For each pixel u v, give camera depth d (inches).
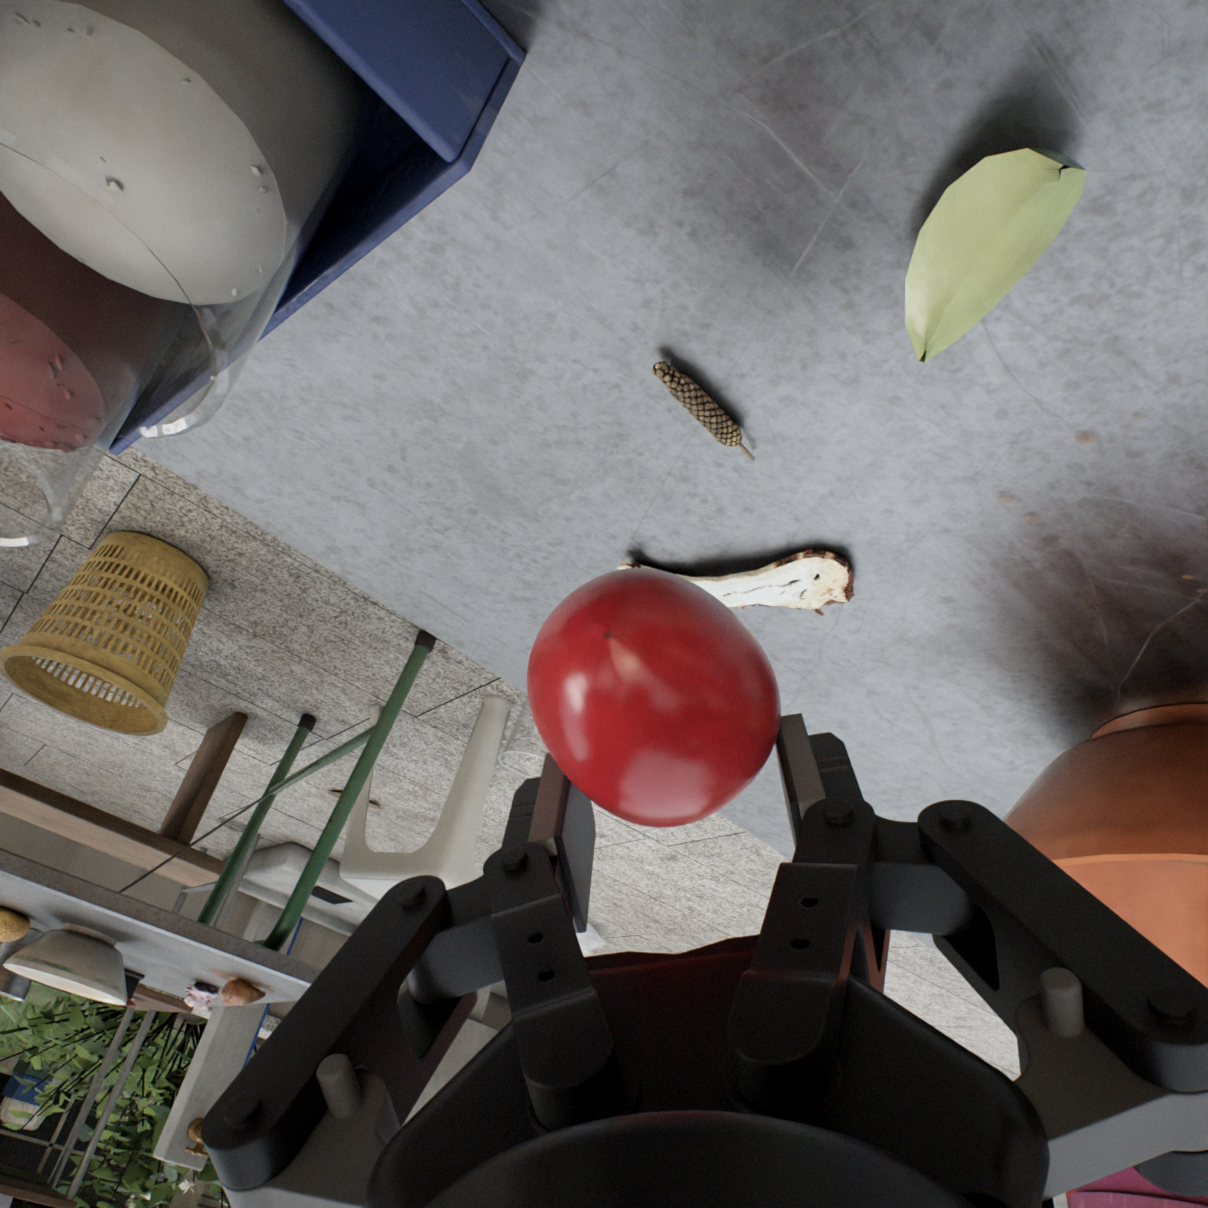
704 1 6.99
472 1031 121.18
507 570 13.68
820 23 6.93
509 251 9.20
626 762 7.31
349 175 8.74
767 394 9.88
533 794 8.62
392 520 13.36
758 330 9.25
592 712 7.22
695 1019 5.65
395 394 11.24
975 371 9.04
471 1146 5.17
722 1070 5.23
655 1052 5.49
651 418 10.55
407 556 14.02
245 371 11.54
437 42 6.93
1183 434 9.05
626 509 11.93
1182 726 11.69
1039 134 7.18
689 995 5.83
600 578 7.82
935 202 7.80
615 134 7.99
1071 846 10.71
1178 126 6.91
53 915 50.82
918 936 21.86
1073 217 7.63
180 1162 111.35
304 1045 6.07
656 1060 5.44
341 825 54.76
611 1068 5.10
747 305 9.05
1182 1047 4.80
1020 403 9.21
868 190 7.85
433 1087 115.96
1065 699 12.97
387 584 14.80
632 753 7.26
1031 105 7.03
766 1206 3.46
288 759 75.10
